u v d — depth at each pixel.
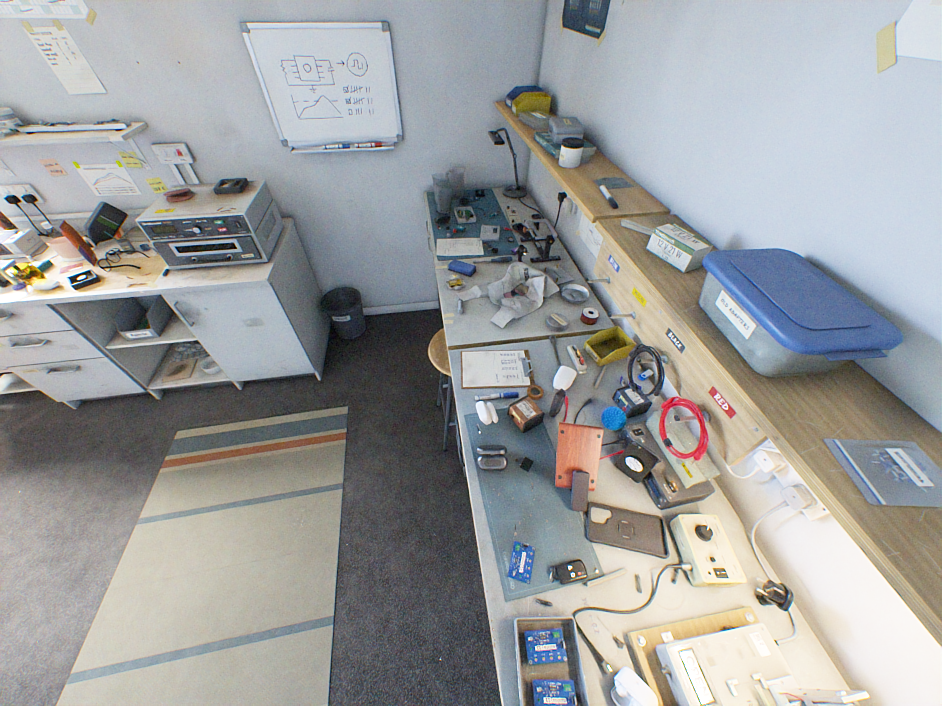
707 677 0.564
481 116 1.797
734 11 0.690
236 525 1.592
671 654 0.583
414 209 2.091
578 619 0.665
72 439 1.887
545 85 1.646
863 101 0.512
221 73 1.523
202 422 1.964
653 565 0.727
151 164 1.722
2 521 1.601
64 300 1.495
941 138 0.441
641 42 0.964
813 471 0.431
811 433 0.467
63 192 1.748
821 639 0.660
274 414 2.003
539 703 0.577
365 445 1.873
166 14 1.374
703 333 0.599
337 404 2.052
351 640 1.320
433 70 1.631
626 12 1.012
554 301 1.325
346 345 2.383
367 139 1.777
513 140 1.903
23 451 1.838
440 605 1.396
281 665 1.268
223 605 1.388
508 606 0.678
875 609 0.568
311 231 2.089
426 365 2.264
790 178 0.623
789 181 0.625
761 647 0.590
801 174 0.604
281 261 1.773
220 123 1.648
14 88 1.456
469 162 1.949
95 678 1.242
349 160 1.847
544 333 1.204
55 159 1.648
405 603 1.399
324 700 1.207
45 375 1.793
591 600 0.686
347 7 1.439
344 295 2.409
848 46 0.521
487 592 0.694
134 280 1.567
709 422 0.595
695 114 0.811
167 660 1.276
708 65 0.762
